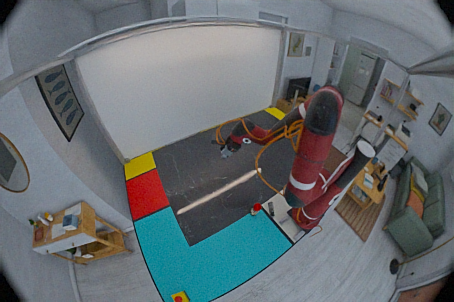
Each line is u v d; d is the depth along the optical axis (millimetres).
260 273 613
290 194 541
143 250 680
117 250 1066
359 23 1460
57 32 431
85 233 661
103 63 657
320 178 571
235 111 1605
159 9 1248
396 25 761
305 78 2414
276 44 1290
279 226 809
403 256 728
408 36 707
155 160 1212
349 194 1537
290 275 1074
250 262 662
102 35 436
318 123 353
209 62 1094
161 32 750
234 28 985
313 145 389
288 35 1821
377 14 878
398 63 460
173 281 569
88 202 871
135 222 808
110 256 1117
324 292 850
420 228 568
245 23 965
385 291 514
